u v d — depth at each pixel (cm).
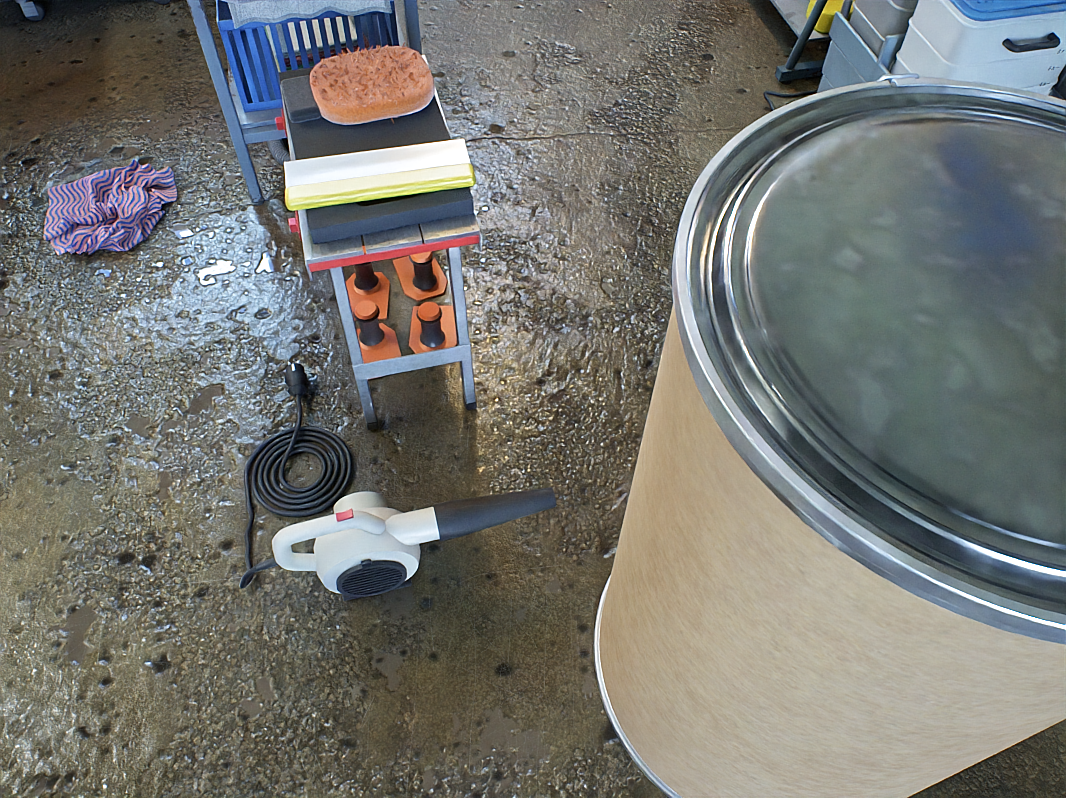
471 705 137.9
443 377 175.0
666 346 80.4
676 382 74.7
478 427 168.2
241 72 194.4
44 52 236.6
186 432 166.3
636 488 98.7
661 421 81.8
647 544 94.1
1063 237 73.2
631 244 197.6
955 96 85.4
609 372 176.5
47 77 230.1
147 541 153.1
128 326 181.0
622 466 163.8
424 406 170.9
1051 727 137.2
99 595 147.1
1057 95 175.0
